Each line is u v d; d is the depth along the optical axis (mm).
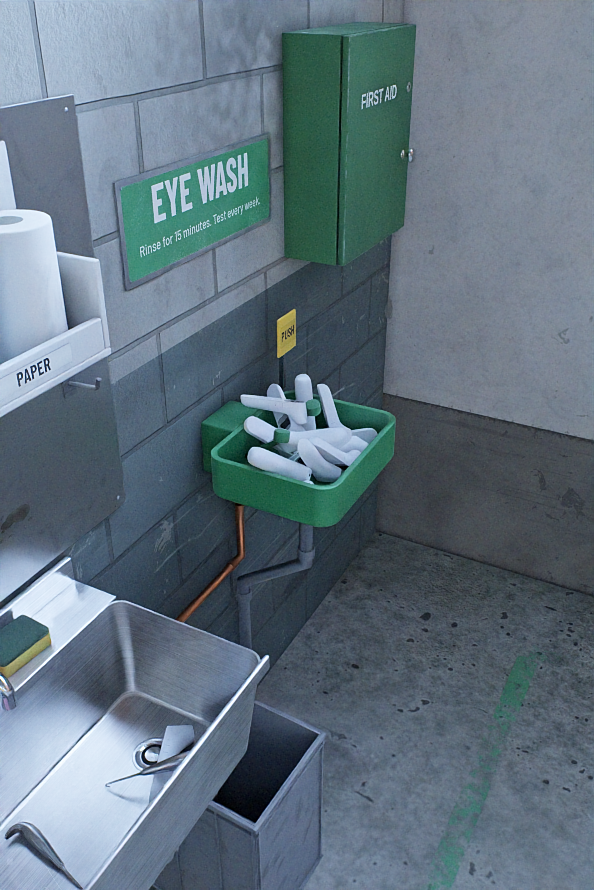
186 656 1376
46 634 1296
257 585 2189
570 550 2645
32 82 1131
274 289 1885
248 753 1861
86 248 1294
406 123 1951
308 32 1654
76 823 1248
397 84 1850
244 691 1232
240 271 1734
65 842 1221
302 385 1792
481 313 2427
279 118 1728
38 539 1357
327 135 1707
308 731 1708
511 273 2330
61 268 1138
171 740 1335
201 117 1488
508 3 2031
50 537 1383
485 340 2459
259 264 1798
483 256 2347
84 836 1229
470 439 2636
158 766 1269
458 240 2360
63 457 1364
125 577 1622
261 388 1943
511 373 2467
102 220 1321
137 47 1298
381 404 2727
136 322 1461
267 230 1793
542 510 2627
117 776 1319
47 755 1314
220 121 1543
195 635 1347
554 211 2200
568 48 2013
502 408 2533
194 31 1413
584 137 2085
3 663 1236
